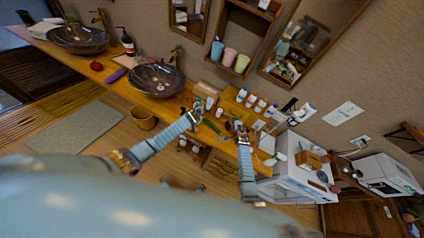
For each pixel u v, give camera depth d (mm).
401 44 464
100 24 1036
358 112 739
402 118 652
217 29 607
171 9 727
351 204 1235
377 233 926
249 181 461
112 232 62
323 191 748
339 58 596
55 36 790
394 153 822
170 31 851
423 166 791
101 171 111
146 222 72
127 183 101
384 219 931
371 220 1019
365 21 468
